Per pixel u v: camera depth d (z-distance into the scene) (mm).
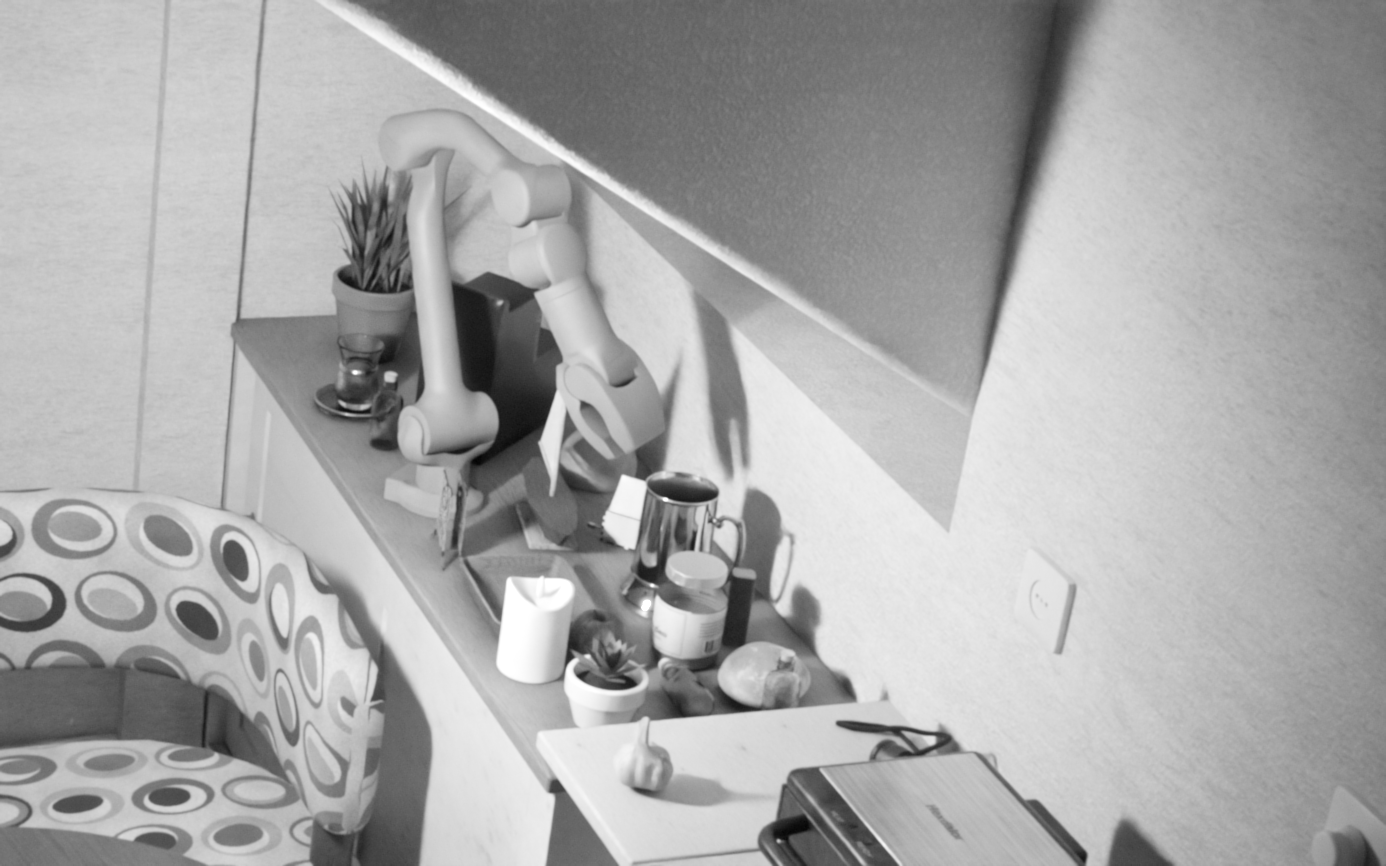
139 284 4177
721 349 3723
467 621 3511
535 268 3492
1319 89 2591
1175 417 2823
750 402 3657
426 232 3675
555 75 2817
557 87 2824
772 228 2976
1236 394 2731
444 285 3692
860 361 3630
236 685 3785
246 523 3755
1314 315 2618
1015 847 2772
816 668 3500
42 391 4203
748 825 2989
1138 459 2885
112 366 4221
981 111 2995
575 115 2844
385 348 4132
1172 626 2850
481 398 3745
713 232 2955
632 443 3510
